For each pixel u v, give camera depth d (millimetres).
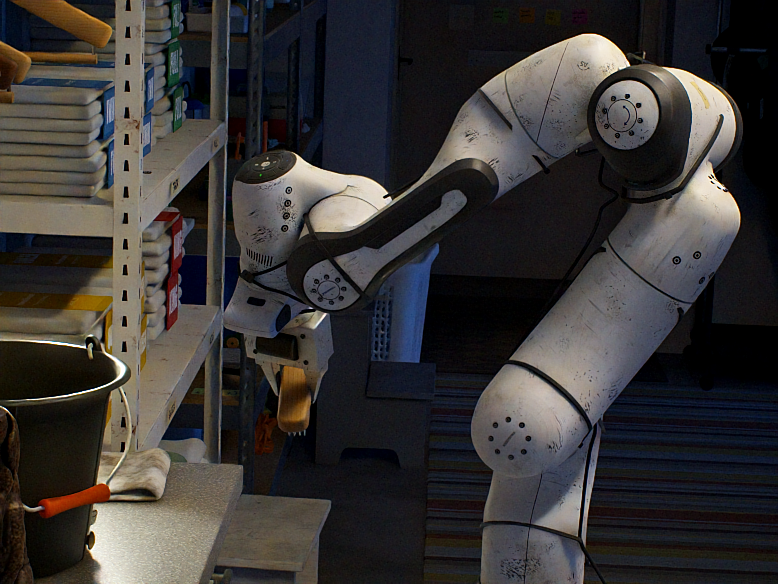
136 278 2845
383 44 7213
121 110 2798
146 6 3567
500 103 2037
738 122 2026
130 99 2794
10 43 3924
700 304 7588
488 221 9173
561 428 1957
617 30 8981
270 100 6439
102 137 2983
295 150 6011
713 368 7137
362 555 5260
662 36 7831
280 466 5892
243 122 6448
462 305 8513
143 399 3255
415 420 6041
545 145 2036
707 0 7512
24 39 4152
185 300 5545
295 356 2274
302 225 2182
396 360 6503
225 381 5107
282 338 2266
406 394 5999
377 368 6286
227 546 3764
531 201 9148
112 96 3026
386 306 6458
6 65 1803
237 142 5482
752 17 7169
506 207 9158
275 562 3695
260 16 4723
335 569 5143
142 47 2798
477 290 8882
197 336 3728
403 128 9102
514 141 2035
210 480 2789
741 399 7066
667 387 7201
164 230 3727
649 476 6069
